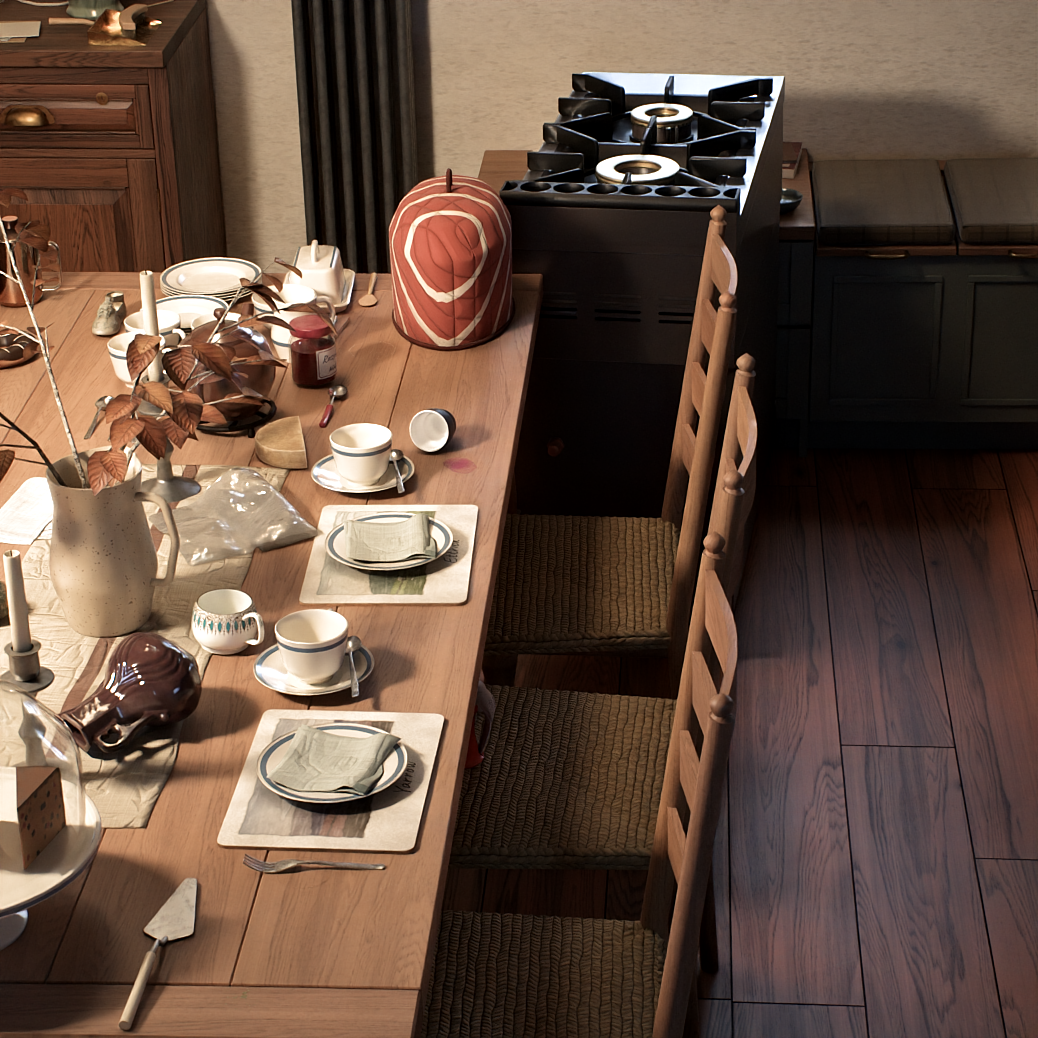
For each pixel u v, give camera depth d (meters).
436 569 3.319
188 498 3.531
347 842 2.740
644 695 4.559
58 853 2.566
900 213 5.264
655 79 5.019
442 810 2.802
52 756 2.927
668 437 4.475
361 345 4.046
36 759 2.851
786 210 5.264
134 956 2.574
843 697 4.536
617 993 3.018
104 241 5.394
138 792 2.850
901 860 4.068
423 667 3.093
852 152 5.685
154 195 5.340
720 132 4.648
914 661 4.648
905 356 5.326
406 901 2.646
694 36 5.599
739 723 4.463
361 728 2.925
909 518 5.182
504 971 3.059
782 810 4.207
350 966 2.547
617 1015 2.981
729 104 4.749
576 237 4.283
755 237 4.589
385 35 5.515
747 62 5.615
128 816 2.805
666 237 4.254
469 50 5.649
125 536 3.128
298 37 5.526
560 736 3.551
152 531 3.452
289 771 2.843
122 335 3.929
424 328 4.018
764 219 4.755
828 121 5.659
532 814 3.370
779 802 4.229
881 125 5.654
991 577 4.939
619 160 4.535
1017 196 5.335
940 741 4.393
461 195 4.047
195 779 2.875
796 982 3.785
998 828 4.146
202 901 2.657
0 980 2.546
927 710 4.489
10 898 2.498
